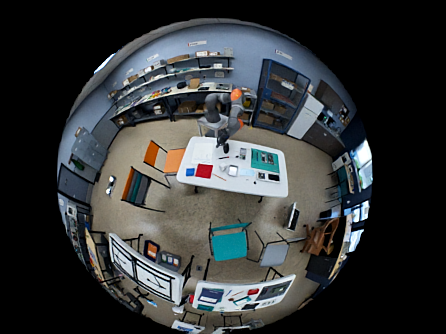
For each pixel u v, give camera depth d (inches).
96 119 49.24
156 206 62.37
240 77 57.64
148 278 19.61
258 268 42.90
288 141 80.94
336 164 58.67
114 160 82.89
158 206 62.38
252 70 47.02
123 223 55.75
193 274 43.35
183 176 38.58
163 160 76.44
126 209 60.80
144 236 53.27
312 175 65.87
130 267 20.35
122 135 101.00
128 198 29.34
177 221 58.55
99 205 60.28
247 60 38.14
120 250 23.05
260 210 59.21
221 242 38.25
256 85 61.23
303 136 74.32
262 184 36.11
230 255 35.56
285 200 60.18
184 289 36.35
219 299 16.96
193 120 93.94
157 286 18.15
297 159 72.74
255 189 35.53
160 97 62.95
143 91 70.67
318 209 53.04
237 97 30.30
